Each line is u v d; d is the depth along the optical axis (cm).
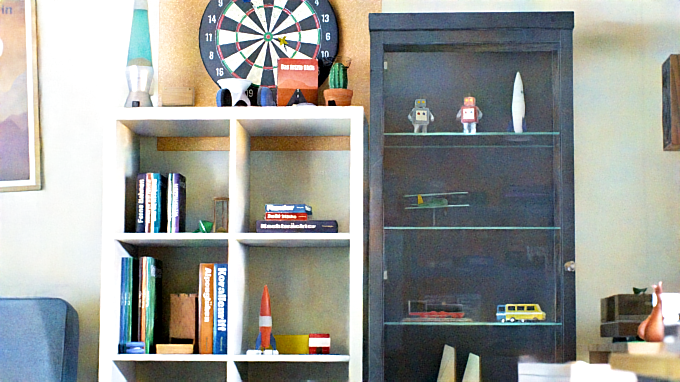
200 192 489.7
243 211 469.5
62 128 494.5
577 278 479.9
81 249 490.0
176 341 472.9
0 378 457.2
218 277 454.8
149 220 461.0
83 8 498.2
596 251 480.4
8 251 491.3
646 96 484.6
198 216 488.9
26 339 459.5
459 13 450.9
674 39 486.0
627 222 480.8
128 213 471.1
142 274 459.3
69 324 461.8
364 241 457.7
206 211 488.9
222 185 489.5
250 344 483.6
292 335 466.2
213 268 455.2
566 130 445.9
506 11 490.1
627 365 215.2
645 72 485.4
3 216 492.6
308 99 476.6
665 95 434.9
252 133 481.8
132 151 477.6
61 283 489.2
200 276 455.2
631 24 487.3
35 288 489.5
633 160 482.7
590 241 480.9
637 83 485.2
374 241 445.7
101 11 497.8
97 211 490.9
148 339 456.6
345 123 459.3
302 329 483.2
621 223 480.9
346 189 487.0
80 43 497.1
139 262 459.8
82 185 492.1
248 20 489.5
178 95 488.1
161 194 466.4
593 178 482.9
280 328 483.6
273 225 457.2
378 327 443.0
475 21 450.4
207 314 453.8
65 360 458.4
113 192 450.9
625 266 479.4
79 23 497.8
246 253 477.0
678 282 477.9
